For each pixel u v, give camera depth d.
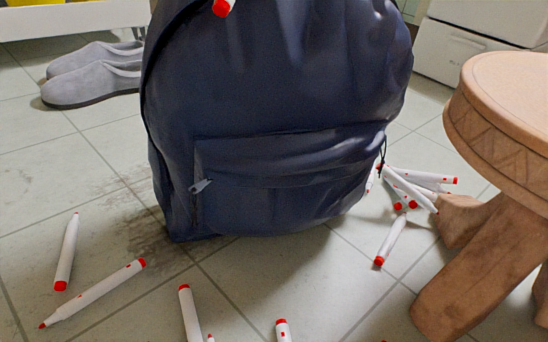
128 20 0.956
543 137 0.274
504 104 0.314
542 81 0.372
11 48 0.959
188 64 0.325
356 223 0.583
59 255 0.476
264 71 0.330
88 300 0.420
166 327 0.416
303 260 0.514
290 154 0.370
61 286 0.429
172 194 0.490
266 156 0.366
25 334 0.393
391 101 0.415
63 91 0.735
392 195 0.649
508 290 0.409
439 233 0.586
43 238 0.494
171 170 0.437
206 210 0.413
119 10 0.928
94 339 0.397
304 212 0.432
